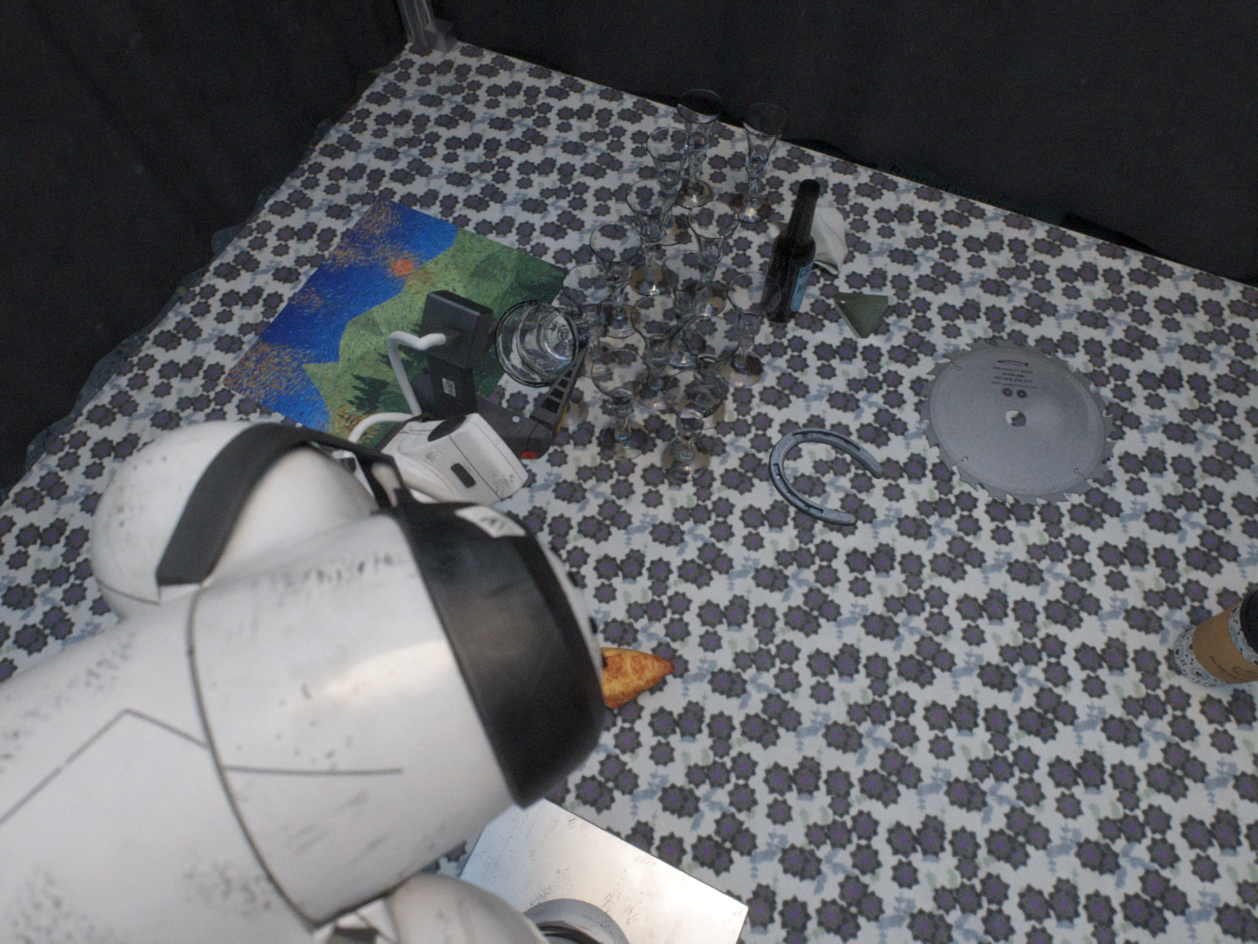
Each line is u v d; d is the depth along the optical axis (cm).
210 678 20.8
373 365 107.2
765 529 95.6
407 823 21.6
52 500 99.5
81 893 18.9
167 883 19.3
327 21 120.3
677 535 95.5
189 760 19.7
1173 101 97.3
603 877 78.4
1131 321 107.8
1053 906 77.5
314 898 21.2
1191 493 96.4
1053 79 100.2
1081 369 104.6
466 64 134.2
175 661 20.9
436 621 22.4
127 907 19.1
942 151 117.0
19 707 20.7
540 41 131.6
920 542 94.4
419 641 22.0
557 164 123.3
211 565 26.4
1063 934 76.4
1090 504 96.1
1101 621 89.7
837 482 98.1
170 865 19.3
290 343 109.1
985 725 85.1
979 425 101.0
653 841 80.8
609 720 86.2
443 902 24.4
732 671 88.2
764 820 81.4
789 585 92.4
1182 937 76.1
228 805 19.6
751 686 87.4
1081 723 84.9
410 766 21.3
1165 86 96.6
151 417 104.6
